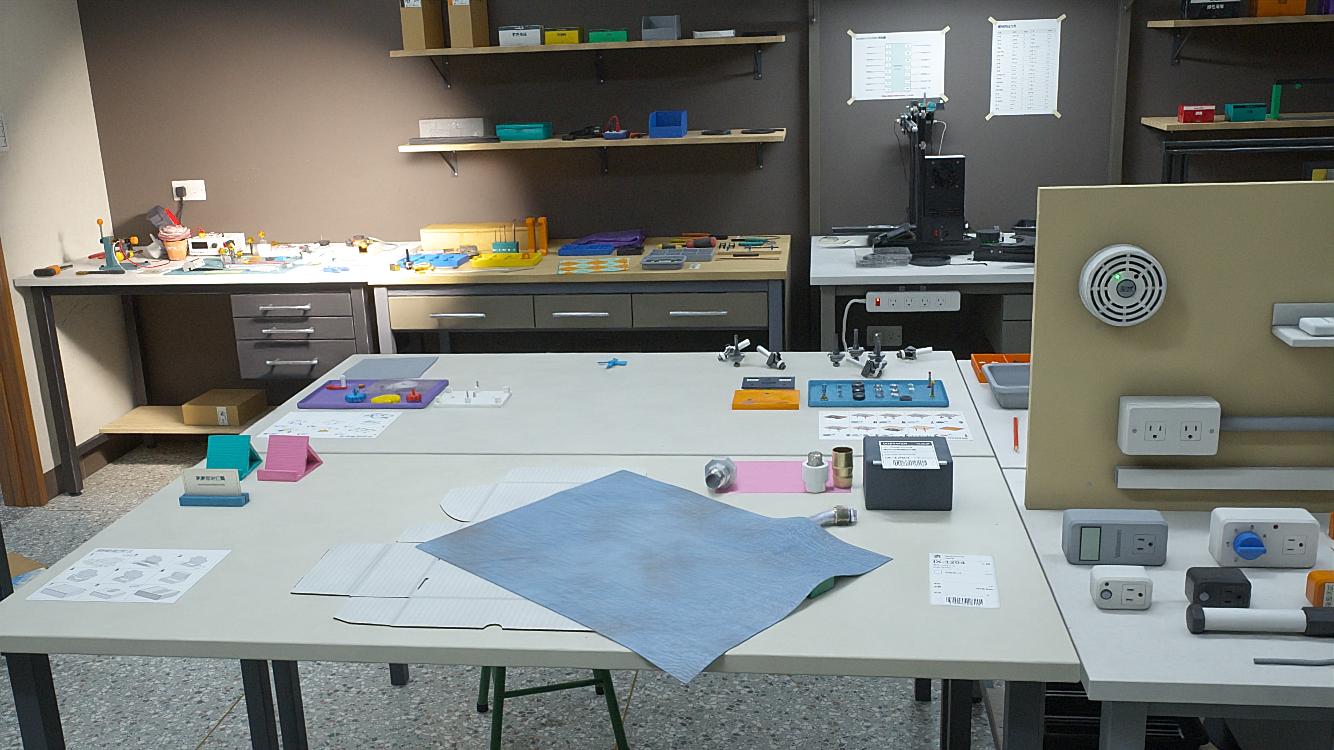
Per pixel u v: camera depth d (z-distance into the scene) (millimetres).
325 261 3972
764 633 1384
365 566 1597
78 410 4289
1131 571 1453
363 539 1692
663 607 1444
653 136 3888
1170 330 1664
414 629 1426
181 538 1721
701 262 3748
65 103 4222
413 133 4266
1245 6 3832
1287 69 3866
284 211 4400
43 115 4102
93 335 4379
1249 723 1587
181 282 3864
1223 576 1430
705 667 1325
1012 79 3974
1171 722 2236
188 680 2909
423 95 4226
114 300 4510
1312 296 1630
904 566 1542
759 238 4140
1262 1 3571
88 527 3879
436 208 4328
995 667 1309
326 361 3907
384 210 4353
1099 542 1558
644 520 1708
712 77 4090
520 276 3670
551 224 4292
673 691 2775
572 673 2871
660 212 4233
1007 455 1979
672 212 4228
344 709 2754
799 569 1534
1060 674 1302
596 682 2498
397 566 1593
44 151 4106
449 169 4284
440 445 2075
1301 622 1362
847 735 2576
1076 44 3923
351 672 2916
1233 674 1298
